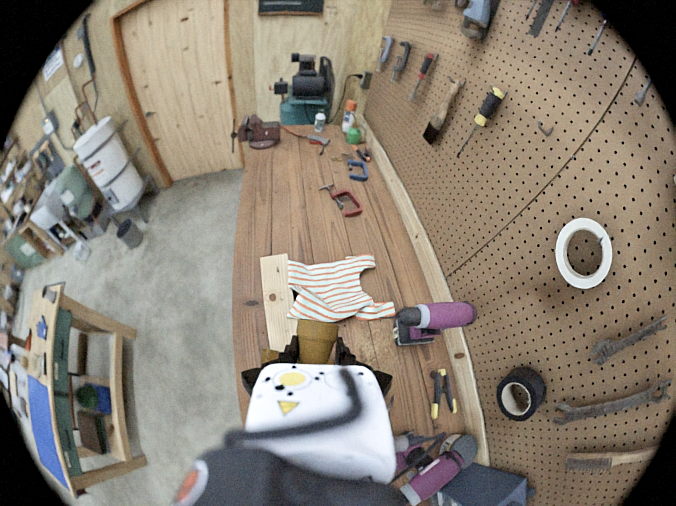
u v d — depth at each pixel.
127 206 1.308
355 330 0.614
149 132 1.228
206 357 1.224
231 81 1.154
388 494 0.052
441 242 0.633
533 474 0.209
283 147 0.970
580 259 0.210
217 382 1.166
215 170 2.000
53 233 0.873
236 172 2.069
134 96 0.822
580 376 0.188
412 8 0.381
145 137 1.199
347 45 1.102
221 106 1.386
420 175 0.685
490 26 0.196
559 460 0.160
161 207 1.705
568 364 0.222
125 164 1.102
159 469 0.698
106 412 0.571
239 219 0.724
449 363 0.605
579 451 0.122
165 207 1.714
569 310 0.236
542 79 0.170
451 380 0.579
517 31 0.146
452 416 0.522
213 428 1.008
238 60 1.012
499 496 0.218
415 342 0.575
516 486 0.215
